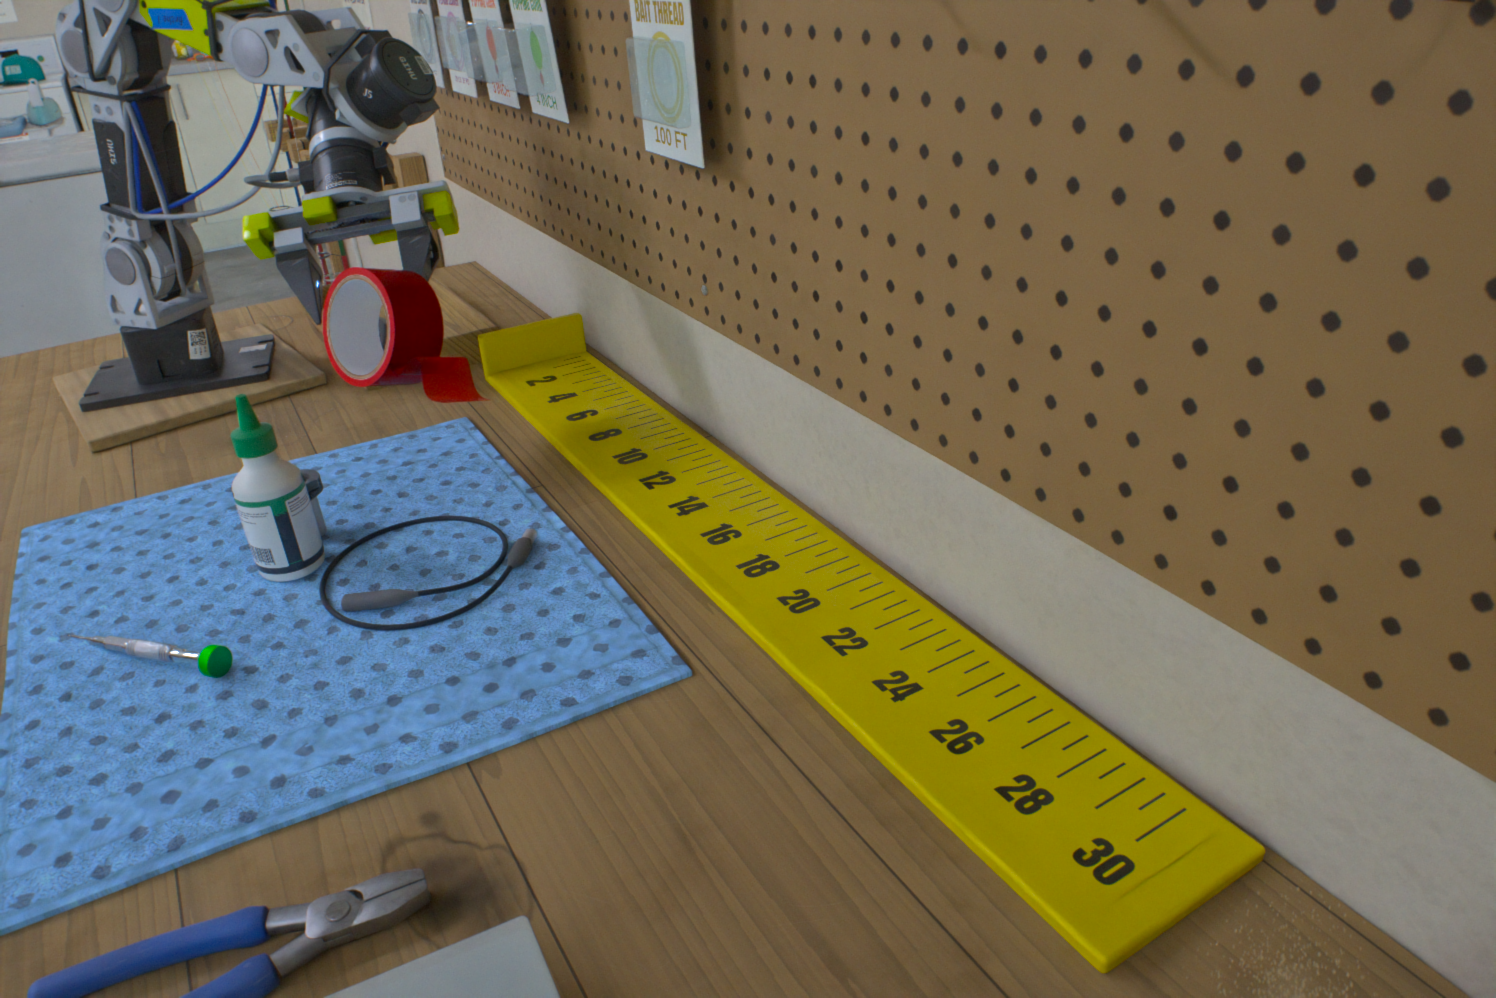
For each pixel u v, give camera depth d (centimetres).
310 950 43.6
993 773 51.3
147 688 61.0
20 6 472.0
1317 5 32.5
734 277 72.9
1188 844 46.7
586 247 96.9
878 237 56.9
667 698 59.1
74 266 299.0
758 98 63.4
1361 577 37.1
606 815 51.4
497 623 65.6
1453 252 31.1
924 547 66.3
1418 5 29.8
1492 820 37.6
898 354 58.4
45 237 292.1
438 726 57.1
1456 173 30.3
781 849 49.0
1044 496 51.1
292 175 81.7
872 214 56.7
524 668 61.4
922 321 55.6
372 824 51.4
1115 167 41.5
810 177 61.0
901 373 58.7
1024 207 46.6
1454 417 32.5
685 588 69.0
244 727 57.6
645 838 49.9
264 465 67.5
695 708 58.2
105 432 93.1
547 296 119.6
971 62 46.8
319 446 91.3
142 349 99.2
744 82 64.2
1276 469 39.0
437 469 85.3
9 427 98.6
